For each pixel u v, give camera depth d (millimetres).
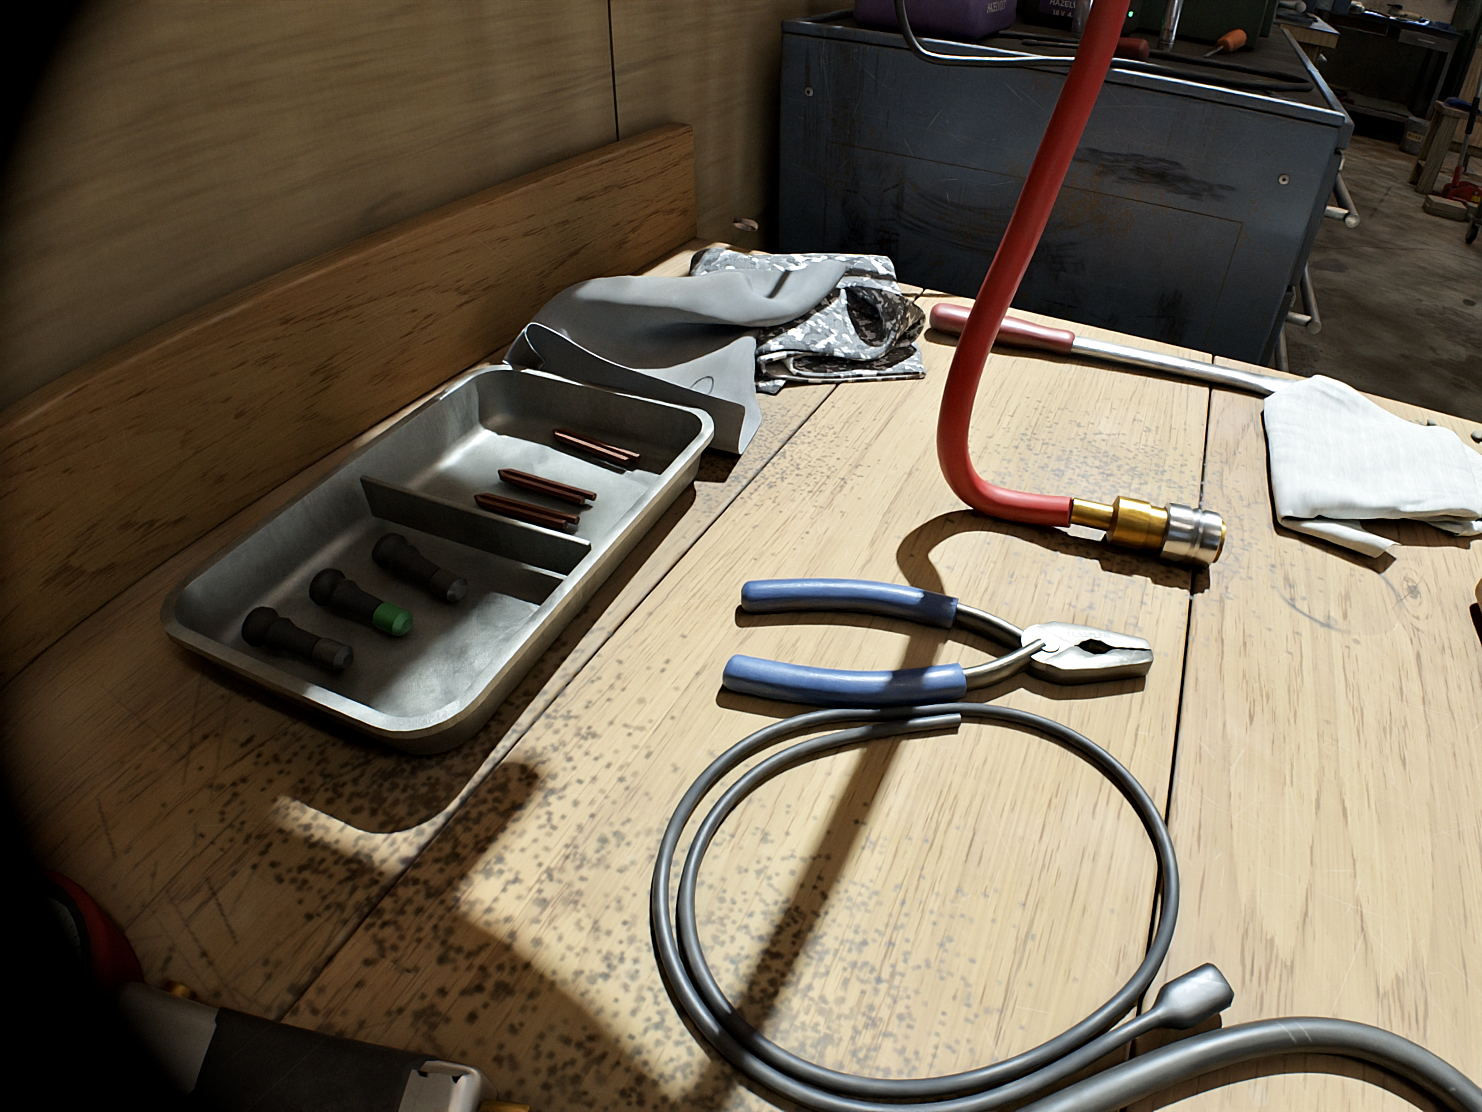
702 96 650
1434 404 2326
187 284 317
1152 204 659
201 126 302
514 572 339
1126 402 508
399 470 369
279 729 266
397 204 411
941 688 299
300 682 249
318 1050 169
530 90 476
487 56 437
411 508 342
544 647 299
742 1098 195
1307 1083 206
